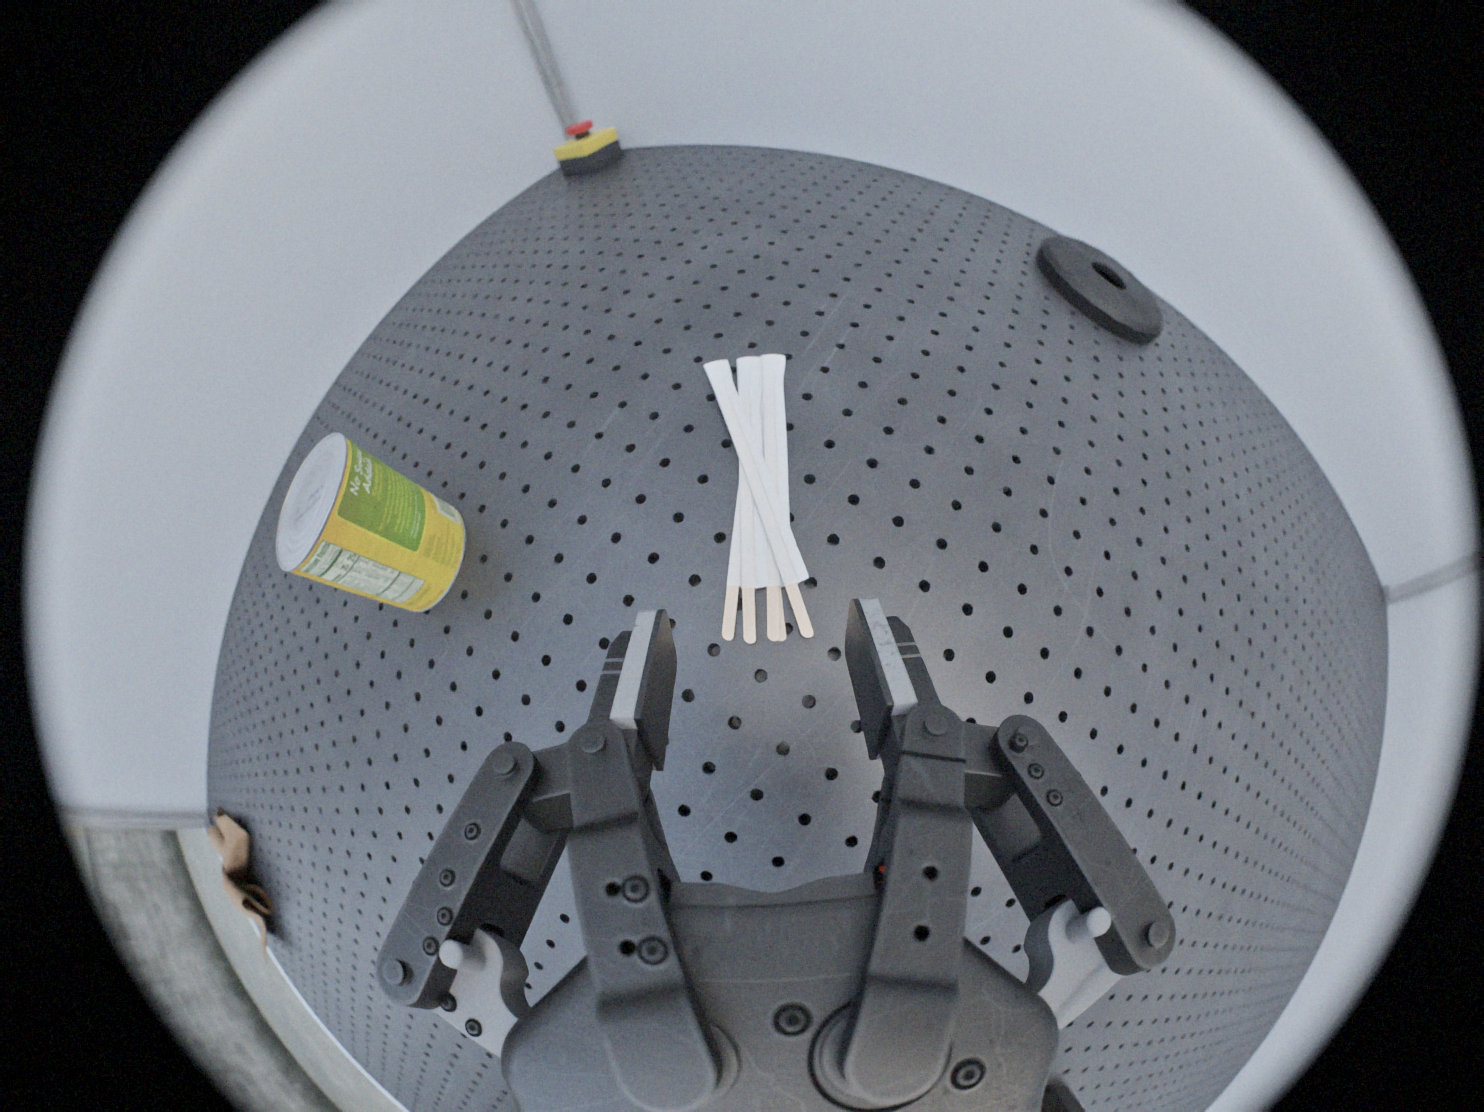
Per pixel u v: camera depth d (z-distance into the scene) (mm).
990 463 207
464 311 294
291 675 220
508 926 55
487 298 294
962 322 234
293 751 203
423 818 186
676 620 202
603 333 256
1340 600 139
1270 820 119
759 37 173
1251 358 192
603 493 222
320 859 179
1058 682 177
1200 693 161
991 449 209
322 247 188
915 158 280
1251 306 147
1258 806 127
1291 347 129
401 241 282
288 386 252
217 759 211
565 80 247
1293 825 108
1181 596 177
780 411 221
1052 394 216
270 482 281
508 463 235
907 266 252
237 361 164
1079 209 225
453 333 289
